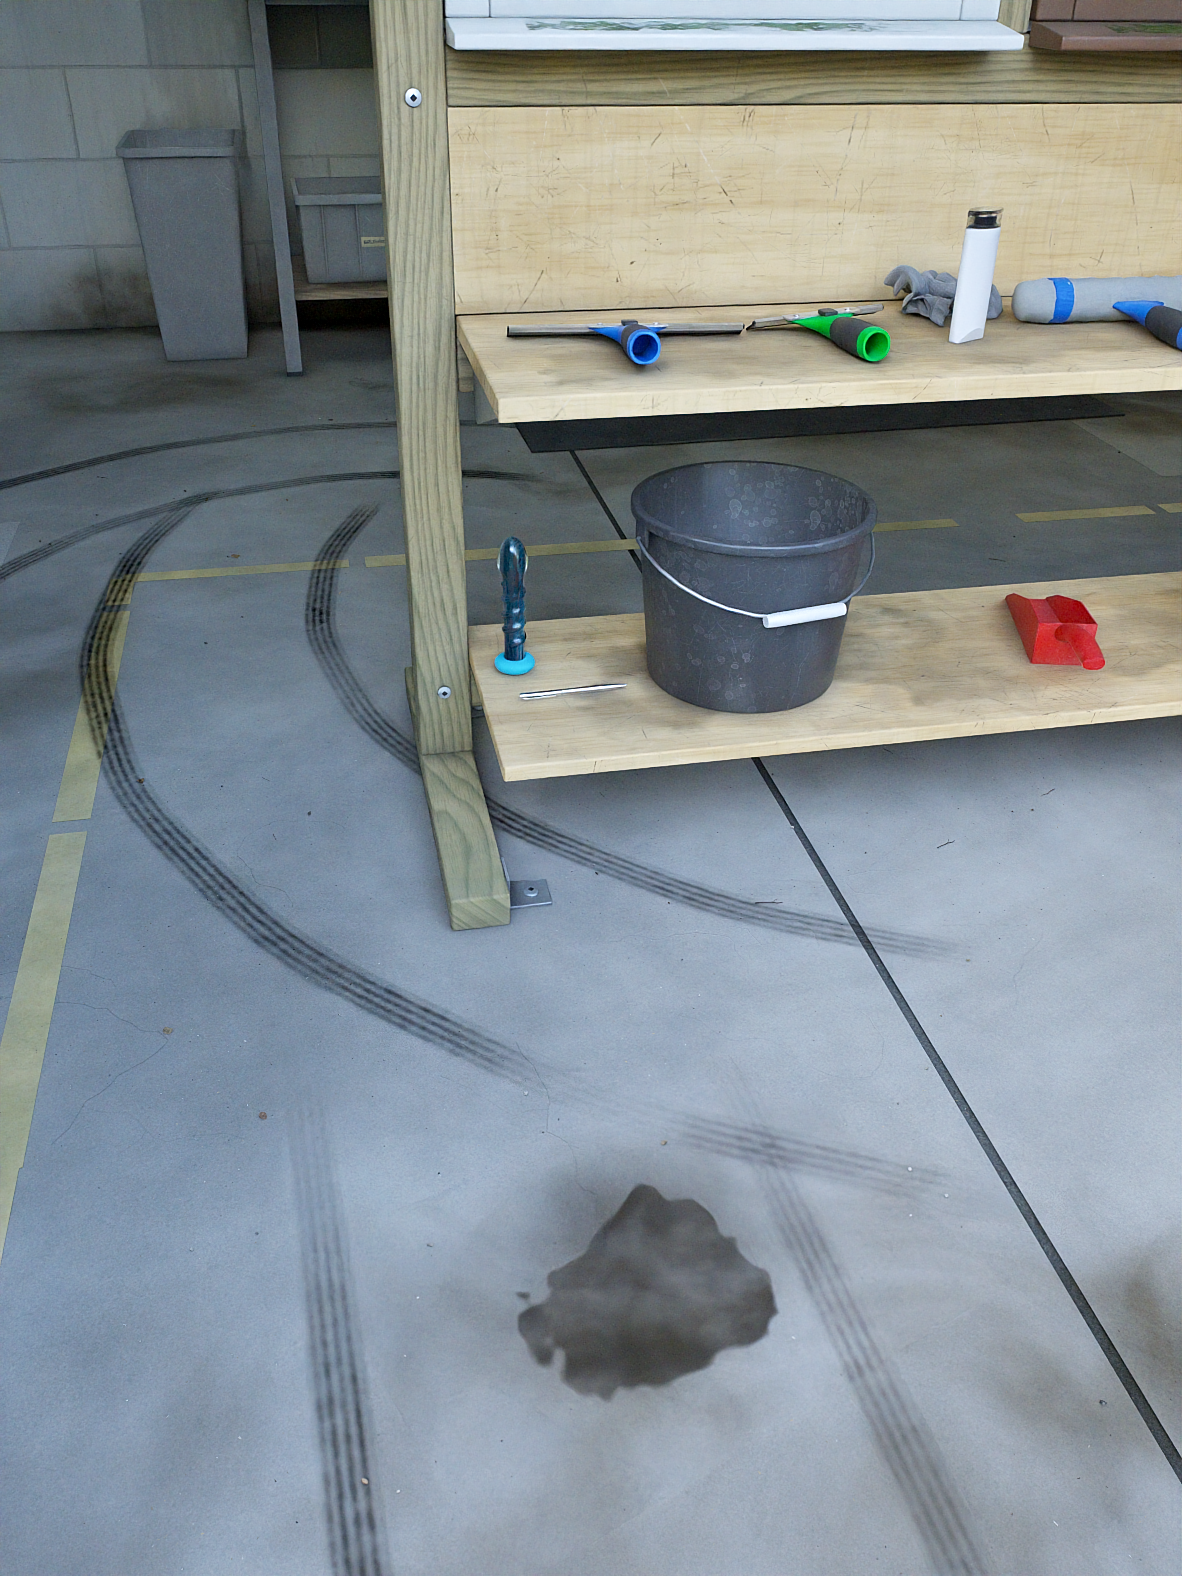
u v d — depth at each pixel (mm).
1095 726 1997
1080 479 2921
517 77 1404
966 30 1421
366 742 1927
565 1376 1082
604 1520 984
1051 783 1859
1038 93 1521
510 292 1513
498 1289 1151
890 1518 988
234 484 2820
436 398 1559
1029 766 1897
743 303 1574
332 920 1579
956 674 1698
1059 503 2793
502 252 1489
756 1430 1045
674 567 1527
